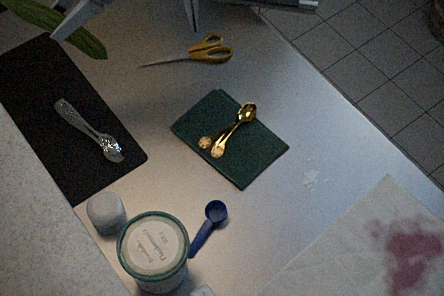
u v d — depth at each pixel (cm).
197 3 102.9
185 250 77.9
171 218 80.3
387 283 88.7
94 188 95.9
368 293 87.9
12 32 113.2
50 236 62.7
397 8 239.3
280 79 108.4
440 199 96.2
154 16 115.9
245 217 94.0
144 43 112.3
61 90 105.9
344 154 100.3
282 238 92.3
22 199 64.9
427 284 88.7
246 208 94.8
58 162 98.3
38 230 63.1
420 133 208.3
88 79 107.7
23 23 114.5
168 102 105.3
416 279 89.1
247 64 110.1
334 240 92.2
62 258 61.5
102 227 88.9
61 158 98.7
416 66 223.9
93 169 97.7
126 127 102.5
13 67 108.4
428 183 97.7
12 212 64.1
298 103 105.7
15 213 64.0
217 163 97.8
